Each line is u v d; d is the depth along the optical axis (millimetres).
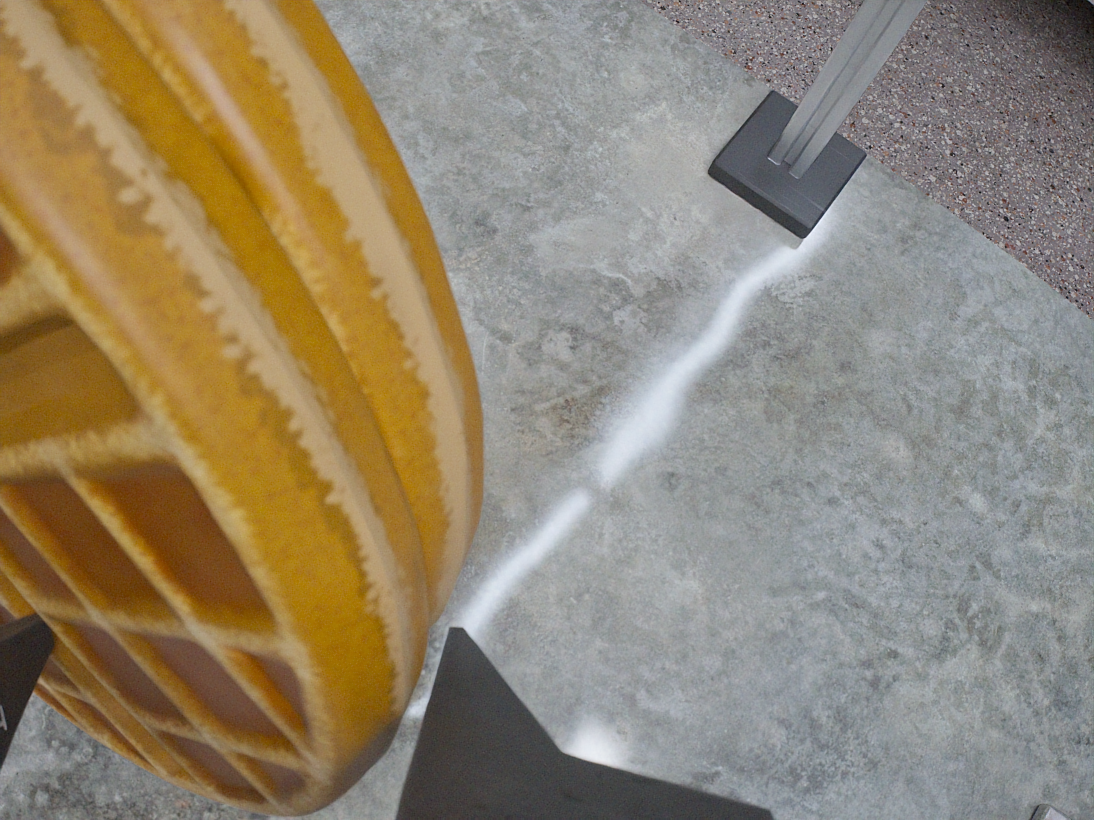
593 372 380
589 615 345
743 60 1426
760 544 364
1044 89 1511
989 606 368
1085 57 1567
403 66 419
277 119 75
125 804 300
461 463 101
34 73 60
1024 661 361
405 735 322
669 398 380
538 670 336
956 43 1512
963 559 373
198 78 70
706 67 443
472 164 406
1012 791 342
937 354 405
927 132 1428
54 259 61
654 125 427
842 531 370
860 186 431
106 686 132
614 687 337
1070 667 363
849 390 393
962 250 426
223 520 73
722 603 353
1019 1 1588
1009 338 413
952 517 379
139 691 129
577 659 339
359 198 81
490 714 103
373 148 84
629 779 88
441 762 91
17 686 123
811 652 352
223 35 71
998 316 416
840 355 398
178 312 66
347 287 81
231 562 82
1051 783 345
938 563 371
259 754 113
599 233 403
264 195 75
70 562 105
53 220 60
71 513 96
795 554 364
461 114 415
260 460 72
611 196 410
